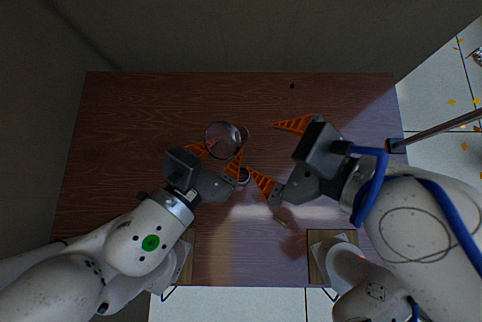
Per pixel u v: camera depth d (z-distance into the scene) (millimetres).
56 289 170
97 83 749
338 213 639
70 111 762
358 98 730
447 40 829
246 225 632
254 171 313
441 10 700
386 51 891
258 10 703
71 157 685
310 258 600
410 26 764
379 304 328
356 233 616
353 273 426
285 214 639
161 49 886
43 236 665
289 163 676
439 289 117
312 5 684
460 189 138
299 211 641
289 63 972
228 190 312
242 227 631
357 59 942
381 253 145
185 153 228
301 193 243
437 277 117
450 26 763
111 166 677
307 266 605
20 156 598
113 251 209
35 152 639
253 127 706
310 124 172
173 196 258
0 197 550
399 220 129
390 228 134
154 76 754
